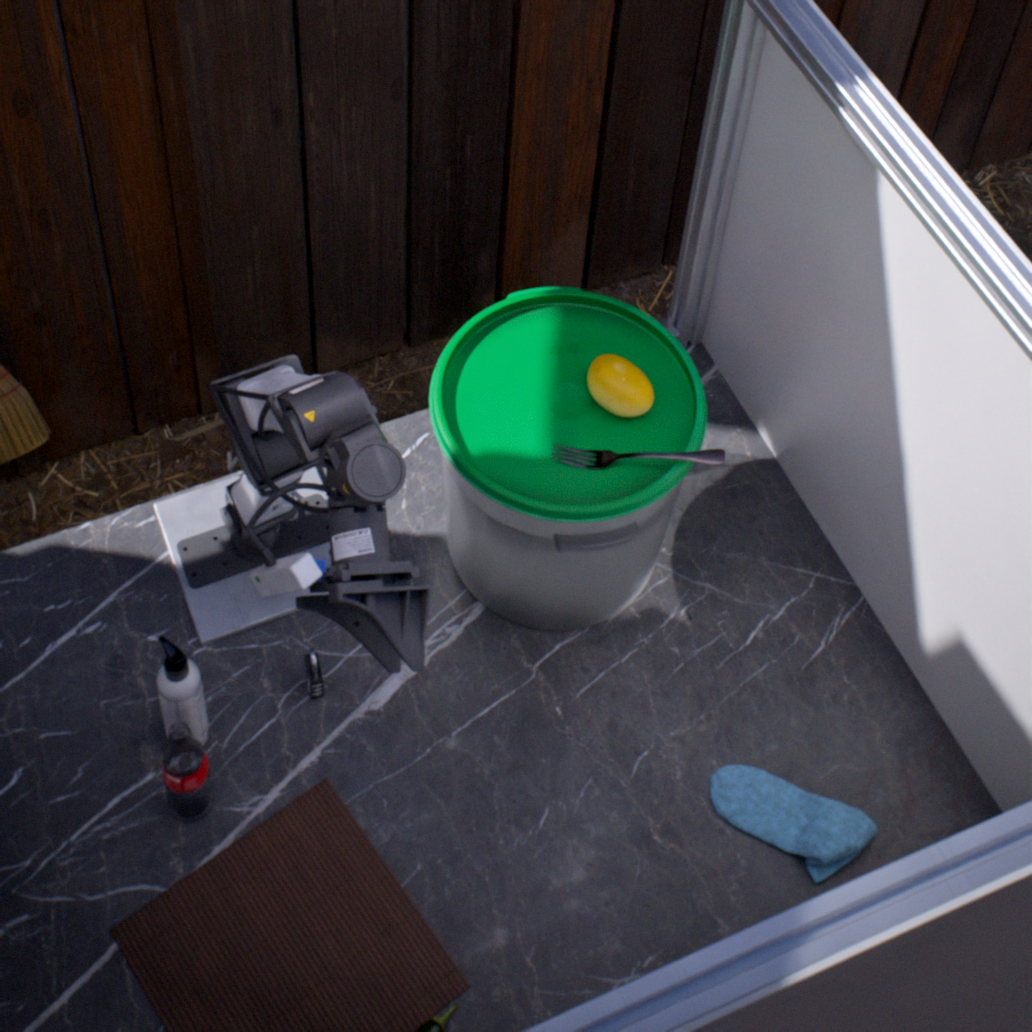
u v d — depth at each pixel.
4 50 2.591
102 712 2.148
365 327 3.429
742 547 2.340
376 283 3.346
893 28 3.453
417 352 3.549
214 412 3.402
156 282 3.085
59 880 2.012
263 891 2.008
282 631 2.229
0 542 3.218
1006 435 1.871
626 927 2.002
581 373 2.146
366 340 3.461
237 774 2.102
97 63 2.680
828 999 1.351
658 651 2.232
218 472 3.337
